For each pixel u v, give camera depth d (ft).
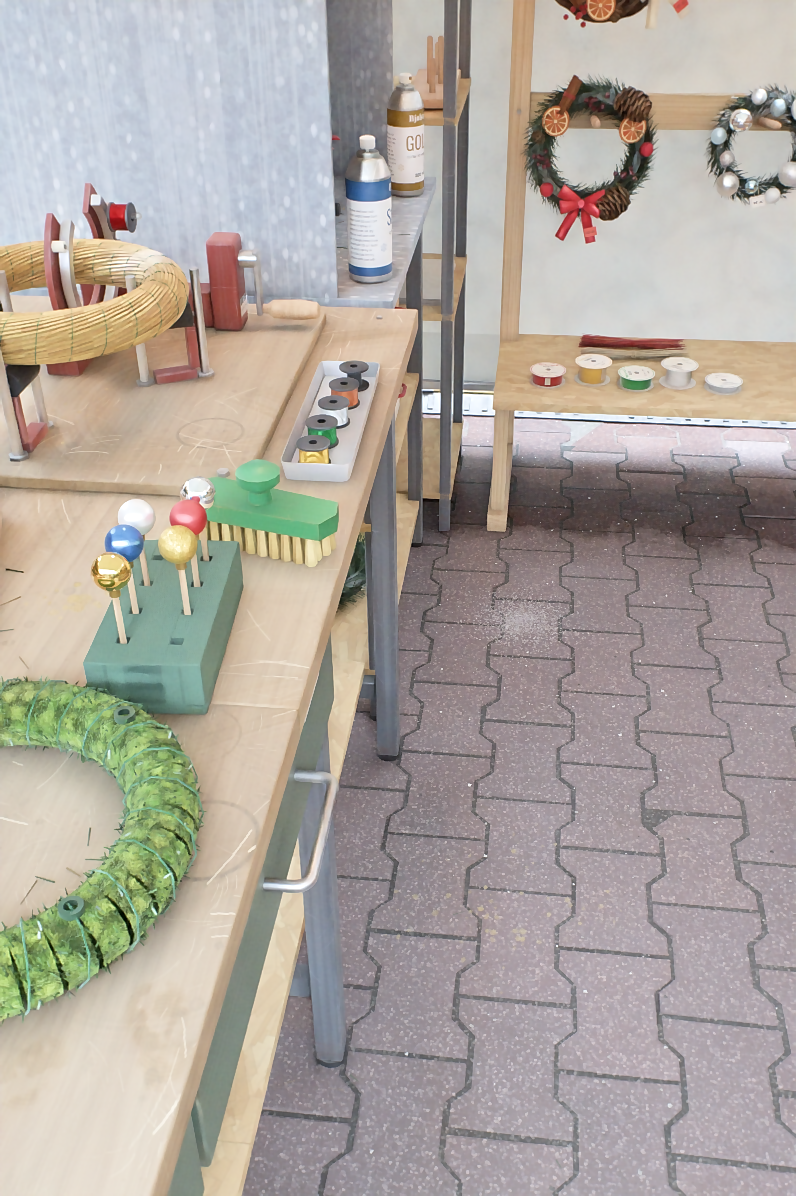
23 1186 1.955
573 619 7.827
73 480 3.914
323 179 5.166
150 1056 2.153
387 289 5.565
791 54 8.185
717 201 8.783
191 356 4.543
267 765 2.801
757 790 6.453
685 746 6.758
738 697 7.125
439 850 6.103
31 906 2.449
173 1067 2.133
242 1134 4.172
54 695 2.764
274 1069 5.058
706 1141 4.772
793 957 5.526
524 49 7.983
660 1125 4.832
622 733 6.859
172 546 2.891
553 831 6.208
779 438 10.027
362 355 4.898
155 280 4.147
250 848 2.578
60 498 3.901
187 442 4.129
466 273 9.316
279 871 3.056
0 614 3.340
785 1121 4.845
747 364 8.718
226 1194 3.994
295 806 3.228
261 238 5.348
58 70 5.043
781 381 8.455
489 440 10.053
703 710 7.027
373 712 6.937
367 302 5.460
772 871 5.969
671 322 9.350
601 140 8.615
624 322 9.399
